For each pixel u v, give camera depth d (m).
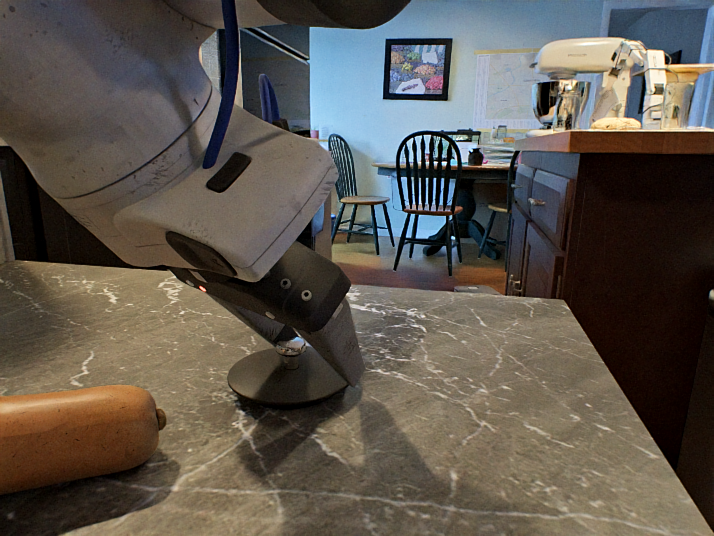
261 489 0.261
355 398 0.357
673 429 1.106
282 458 0.288
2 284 0.636
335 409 0.342
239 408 0.342
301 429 0.317
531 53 4.269
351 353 0.318
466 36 4.353
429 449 0.298
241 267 0.183
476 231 4.038
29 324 0.496
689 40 4.478
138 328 0.489
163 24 0.195
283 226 0.187
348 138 4.812
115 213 0.199
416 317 0.529
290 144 0.203
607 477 0.274
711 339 0.902
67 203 0.200
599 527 0.238
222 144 0.207
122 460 0.258
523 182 1.807
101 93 0.172
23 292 0.603
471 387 0.375
